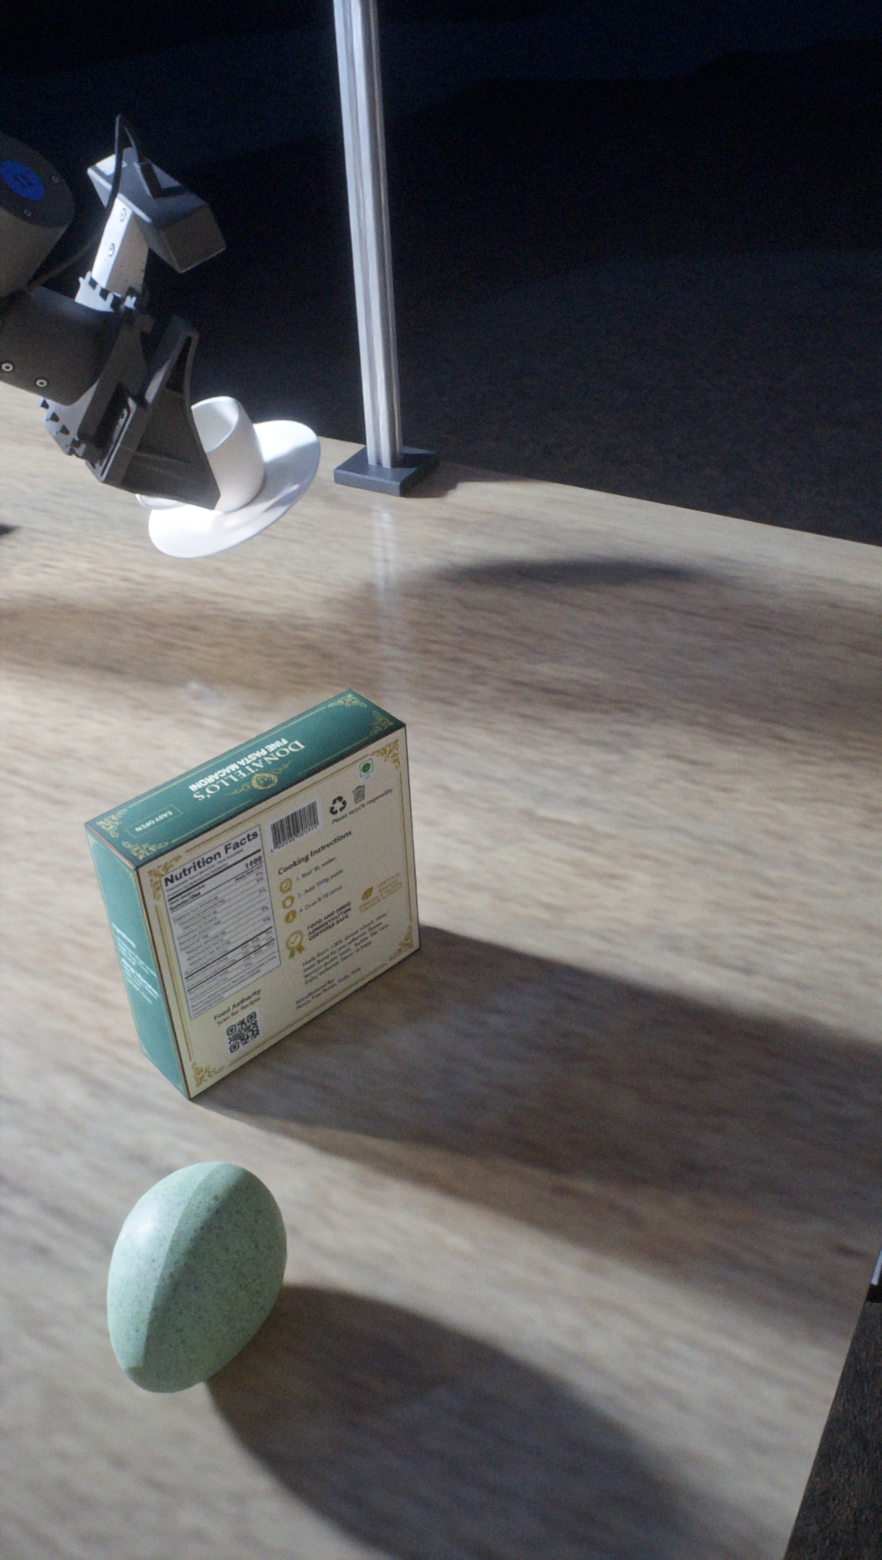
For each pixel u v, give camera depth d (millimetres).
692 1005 607
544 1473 446
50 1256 515
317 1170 542
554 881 674
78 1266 511
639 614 873
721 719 779
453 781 740
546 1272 504
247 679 826
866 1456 1213
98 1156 551
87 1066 588
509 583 909
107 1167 546
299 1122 561
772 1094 566
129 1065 588
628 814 714
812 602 879
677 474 2798
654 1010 605
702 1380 470
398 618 877
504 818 714
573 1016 603
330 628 870
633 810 716
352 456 1047
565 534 962
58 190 687
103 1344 486
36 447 1106
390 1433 458
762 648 837
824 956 628
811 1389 466
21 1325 493
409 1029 600
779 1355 476
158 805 521
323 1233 520
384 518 989
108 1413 466
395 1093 572
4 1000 621
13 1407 469
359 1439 457
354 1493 443
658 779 736
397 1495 442
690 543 946
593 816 713
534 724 780
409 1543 430
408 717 789
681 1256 508
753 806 716
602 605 883
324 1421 462
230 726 787
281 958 571
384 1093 572
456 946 640
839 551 931
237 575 928
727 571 914
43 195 677
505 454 2899
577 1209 525
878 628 851
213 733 782
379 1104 568
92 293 783
